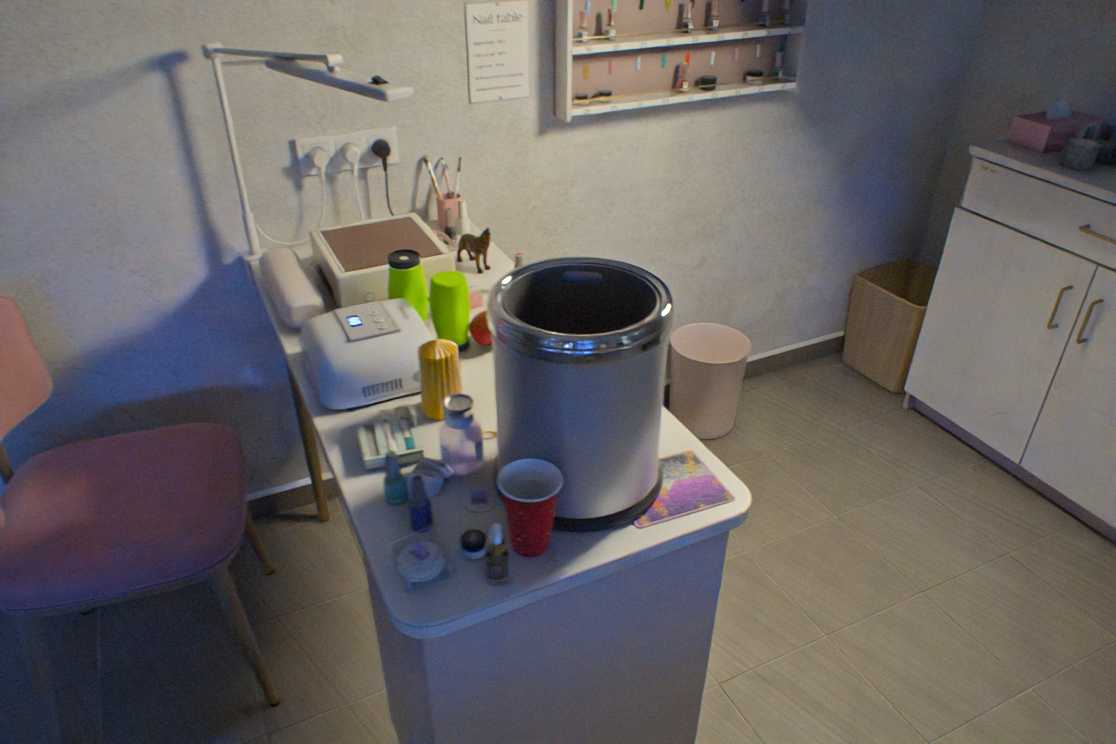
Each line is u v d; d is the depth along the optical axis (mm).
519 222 2117
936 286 2404
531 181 2074
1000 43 2441
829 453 2451
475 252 1720
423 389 1275
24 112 1533
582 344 929
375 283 1547
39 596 1379
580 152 2096
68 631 1878
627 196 2226
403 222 1737
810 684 1769
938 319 2425
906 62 2433
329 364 1280
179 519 1498
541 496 1049
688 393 2425
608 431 1004
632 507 1092
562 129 2042
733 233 2461
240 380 1989
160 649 1837
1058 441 2164
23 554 1421
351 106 1789
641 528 1084
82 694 1738
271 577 2021
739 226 2458
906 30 2373
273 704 1710
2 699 1727
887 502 2267
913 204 2754
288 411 2089
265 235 1799
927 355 2494
